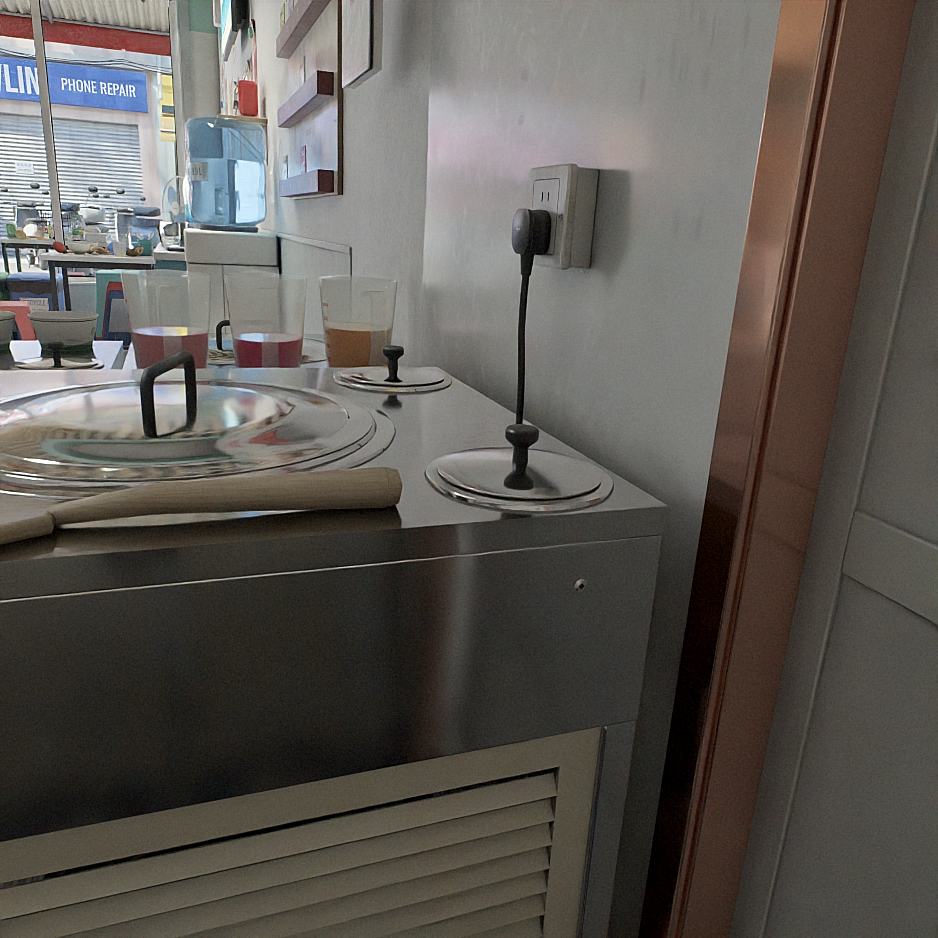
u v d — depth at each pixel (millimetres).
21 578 378
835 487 514
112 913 461
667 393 575
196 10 5445
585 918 599
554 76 716
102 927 468
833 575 519
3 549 386
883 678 491
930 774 462
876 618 493
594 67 648
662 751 608
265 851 485
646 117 581
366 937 533
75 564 385
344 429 609
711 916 604
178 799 445
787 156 439
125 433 539
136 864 462
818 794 549
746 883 623
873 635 496
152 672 416
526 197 788
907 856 481
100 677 407
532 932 592
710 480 520
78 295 5726
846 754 523
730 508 502
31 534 396
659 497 593
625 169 612
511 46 802
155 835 452
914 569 460
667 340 571
